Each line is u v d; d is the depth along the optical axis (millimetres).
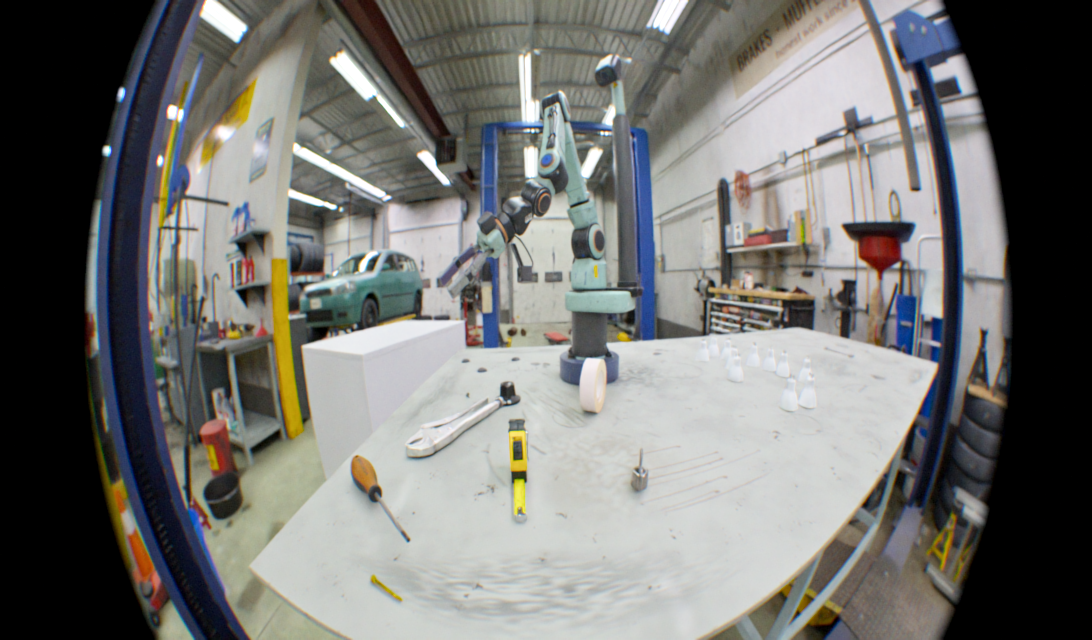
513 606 176
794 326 1922
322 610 119
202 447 1004
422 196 9095
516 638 149
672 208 5293
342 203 8227
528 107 4804
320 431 1102
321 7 1518
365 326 4454
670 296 5643
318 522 206
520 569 213
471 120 6423
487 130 4719
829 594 369
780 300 2005
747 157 2849
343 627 116
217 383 1455
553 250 9501
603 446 416
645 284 5156
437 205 9167
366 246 9030
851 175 1254
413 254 9201
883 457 164
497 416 531
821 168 1638
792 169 2076
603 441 431
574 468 367
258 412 1803
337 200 8799
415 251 9197
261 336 1582
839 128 1222
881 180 894
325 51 2676
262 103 1482
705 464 331
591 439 440
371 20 2088
